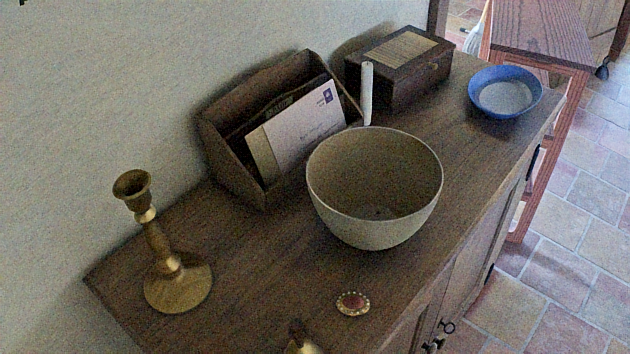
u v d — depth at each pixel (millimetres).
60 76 477
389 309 598
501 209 1049
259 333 572
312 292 615
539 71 1536
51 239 568
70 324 660
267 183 702
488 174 770
